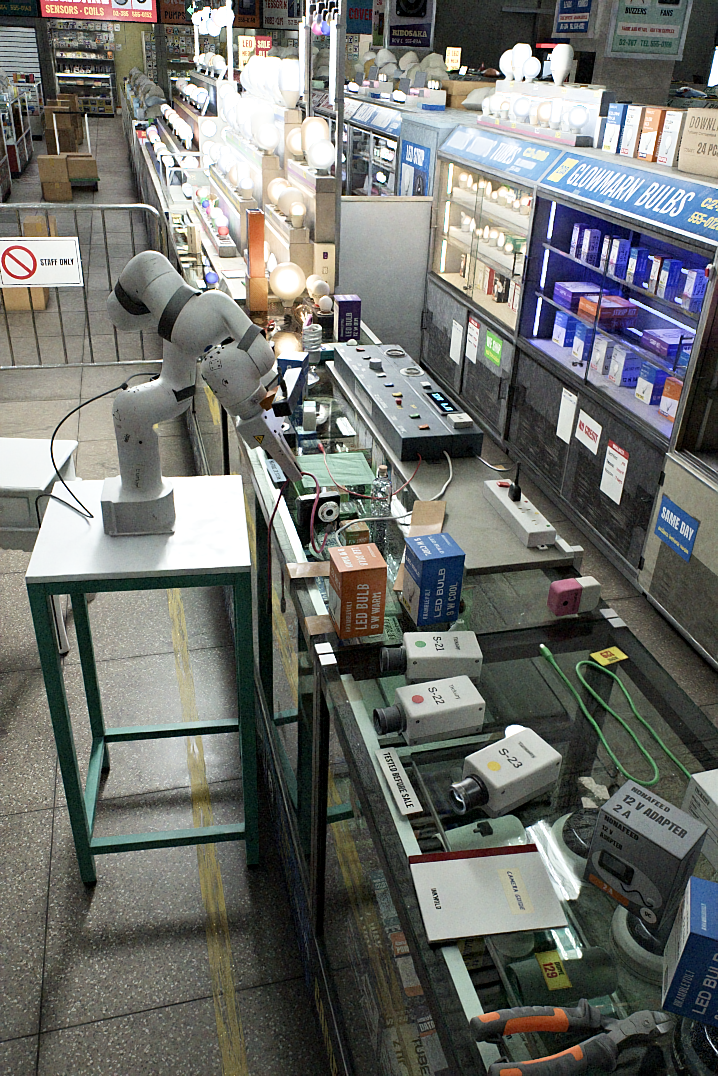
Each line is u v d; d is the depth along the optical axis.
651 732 1.138
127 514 1.683
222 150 3.950
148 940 1.889
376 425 1.979
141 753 2.382
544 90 4.060
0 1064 1.649
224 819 2.192
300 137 3.181
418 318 5.158
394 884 0.929
